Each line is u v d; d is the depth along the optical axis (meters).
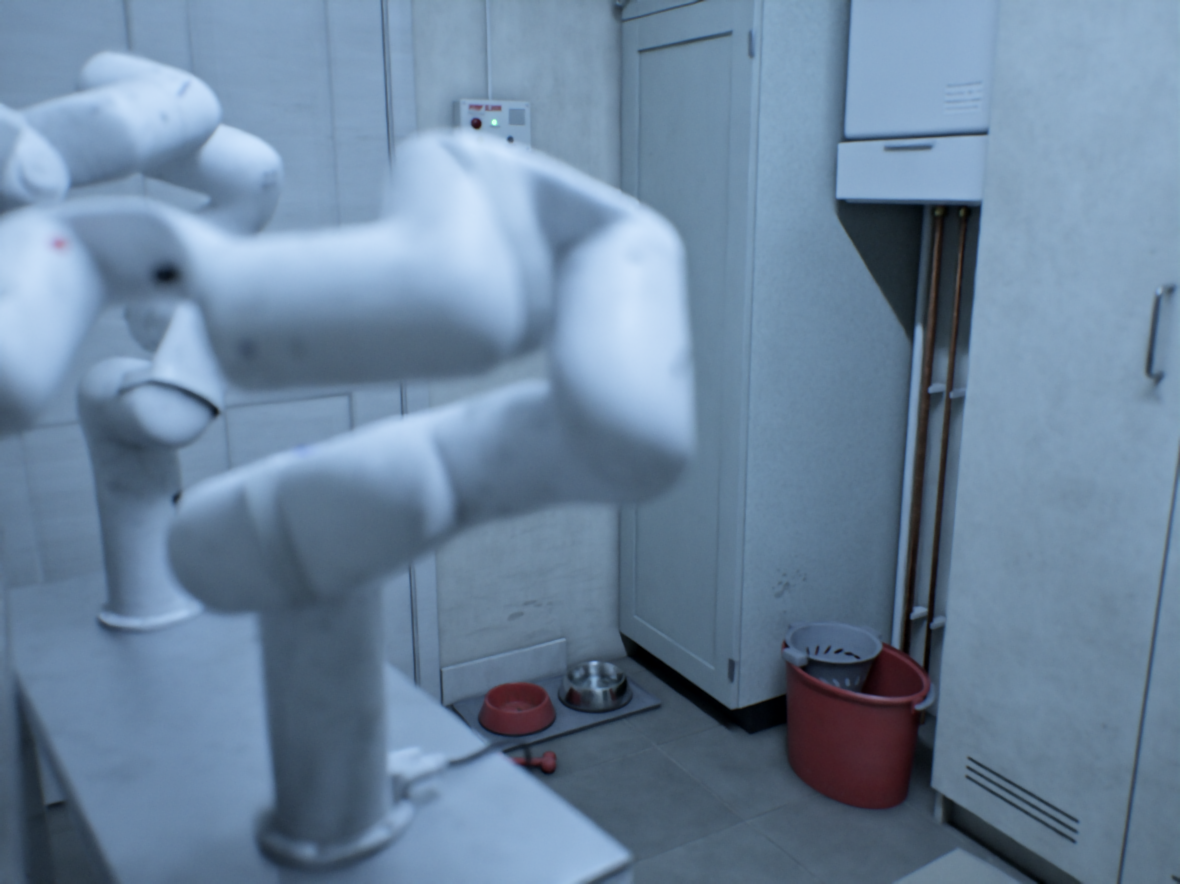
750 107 2.040
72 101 0.974
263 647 0.774
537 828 0.831
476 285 0.514
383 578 0.645
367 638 0.779
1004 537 1.819
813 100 2.107
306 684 0.763
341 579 0.639
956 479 2.340
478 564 2.524
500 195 0.546
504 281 0.526
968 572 1.900
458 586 2.509
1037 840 1.839
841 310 2.267
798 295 2.196
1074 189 1.619
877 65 2.017
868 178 2.063
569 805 2.141
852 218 2.226
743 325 2.146
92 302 0.606
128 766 0.923
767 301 2.158
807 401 2.274
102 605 1.252
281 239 0.544
